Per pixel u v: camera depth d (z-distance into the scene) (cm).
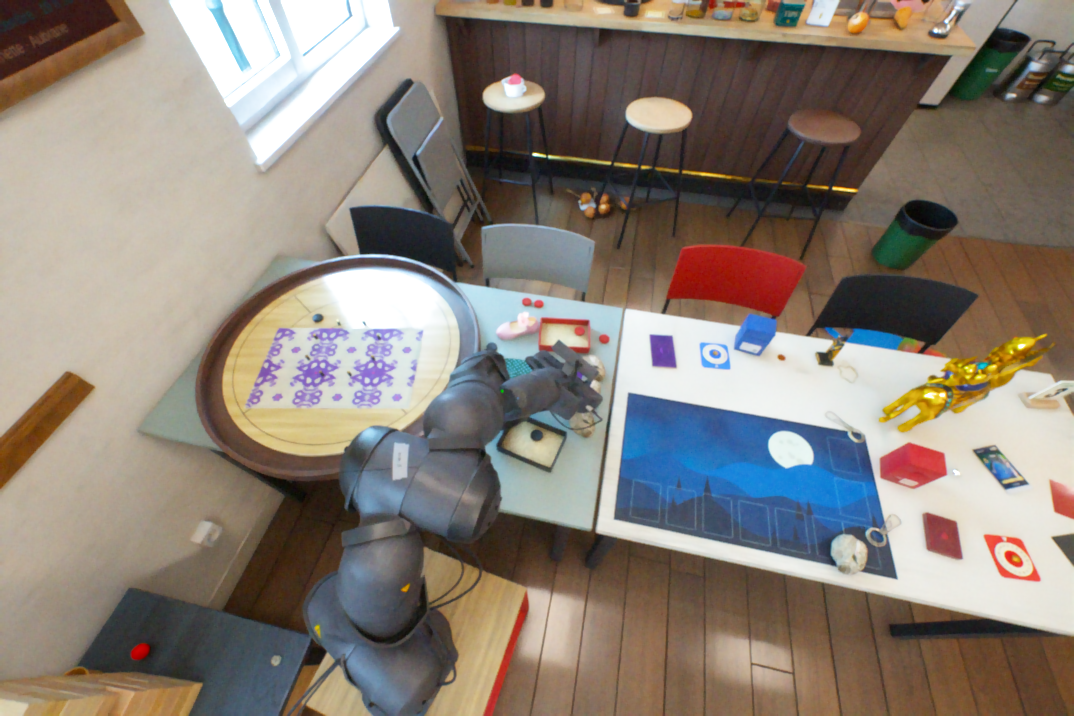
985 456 105.8
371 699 62.2
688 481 102.8
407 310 130.7
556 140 280.8
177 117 108.0
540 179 299.6
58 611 101.6
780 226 270.7
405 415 110.6
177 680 102.5
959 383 93.9
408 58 209.4
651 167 271.6
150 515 120.1
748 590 156.1
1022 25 345.2
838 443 108.2
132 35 93.4
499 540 165.9
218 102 117.9
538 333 128.4
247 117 139.3
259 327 127.1
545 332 127.9
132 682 93.7
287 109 151.3
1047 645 146.5
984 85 351.6
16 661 95.1
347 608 52.6
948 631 127.9
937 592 89.6
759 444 108.1
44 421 91.3
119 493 110.6
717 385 118.1
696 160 272.5
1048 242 261.7
